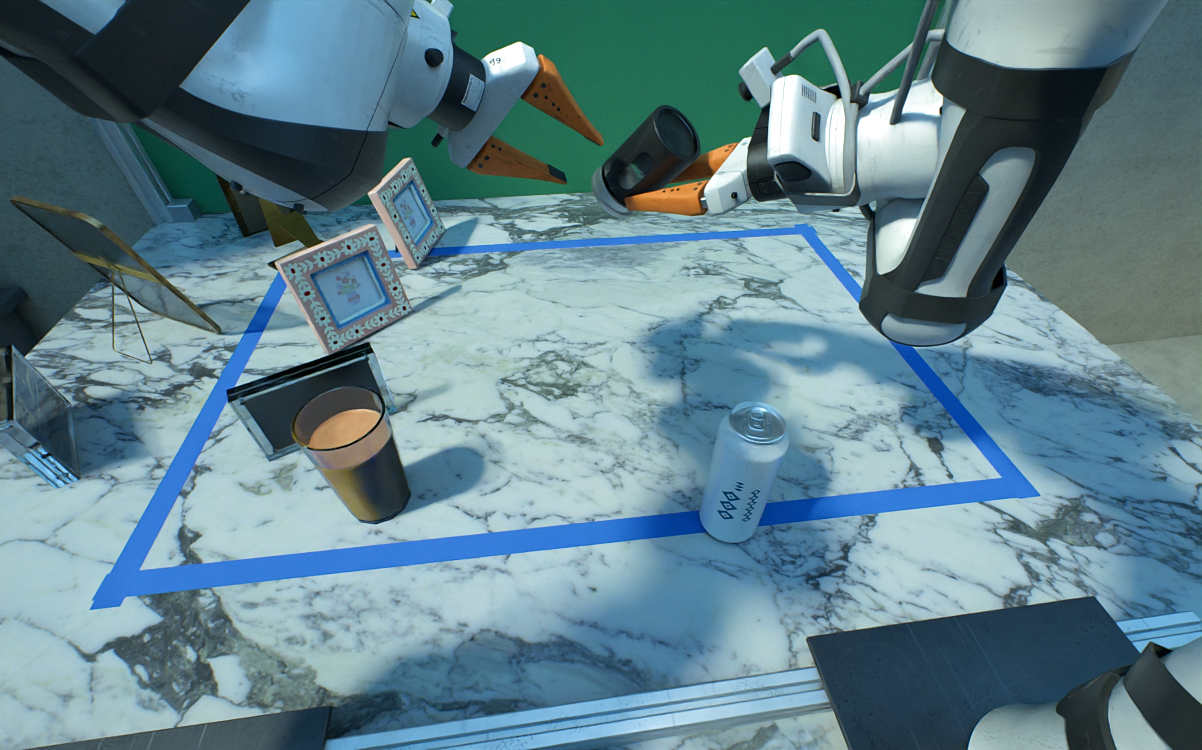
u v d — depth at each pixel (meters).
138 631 0.522
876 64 1.119
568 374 0.790
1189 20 1.279
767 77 0.432
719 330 0.867
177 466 0.665
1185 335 2.153
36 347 0.826
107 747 0.424
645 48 1.041
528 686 0.490
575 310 0.903
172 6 0.210
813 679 0.468
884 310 0.448
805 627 0.529
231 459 0.673
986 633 0.491
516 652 0.511
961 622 0.498
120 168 1.027
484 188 1.189
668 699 0.456
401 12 0.287
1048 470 0.669
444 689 0.487
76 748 0.423
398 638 0.519
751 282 0.967
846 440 0.702
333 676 0.495
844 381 0.783
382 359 0.811
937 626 0.495
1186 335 2.154
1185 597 0.554
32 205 0.679
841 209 1.176
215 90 0.233
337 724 0.467
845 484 0.652
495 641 0.518
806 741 0.460
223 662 0.503
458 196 1.194
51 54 0.190
